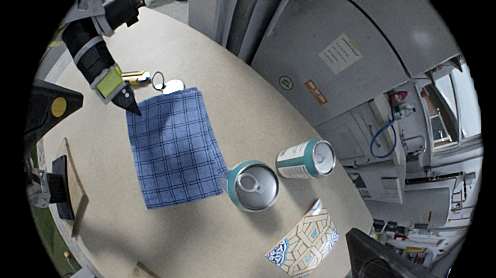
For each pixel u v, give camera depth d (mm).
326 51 352
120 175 175
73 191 90
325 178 326
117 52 188
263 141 286
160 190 199
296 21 354
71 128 111
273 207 266
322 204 299
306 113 759
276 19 357
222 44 439
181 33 271
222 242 220
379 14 114
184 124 236
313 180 311
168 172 211
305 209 290
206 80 270
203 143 242
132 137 179
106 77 61
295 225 271
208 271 193
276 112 311
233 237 228
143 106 167
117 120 187
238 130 273
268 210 261
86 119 143
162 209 197
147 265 149
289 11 327
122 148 186
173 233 193
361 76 361
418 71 132
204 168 234
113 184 164
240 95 290
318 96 546
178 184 213
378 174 652
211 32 326
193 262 190
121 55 195
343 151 838
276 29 439
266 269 231
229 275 204
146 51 227
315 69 498
